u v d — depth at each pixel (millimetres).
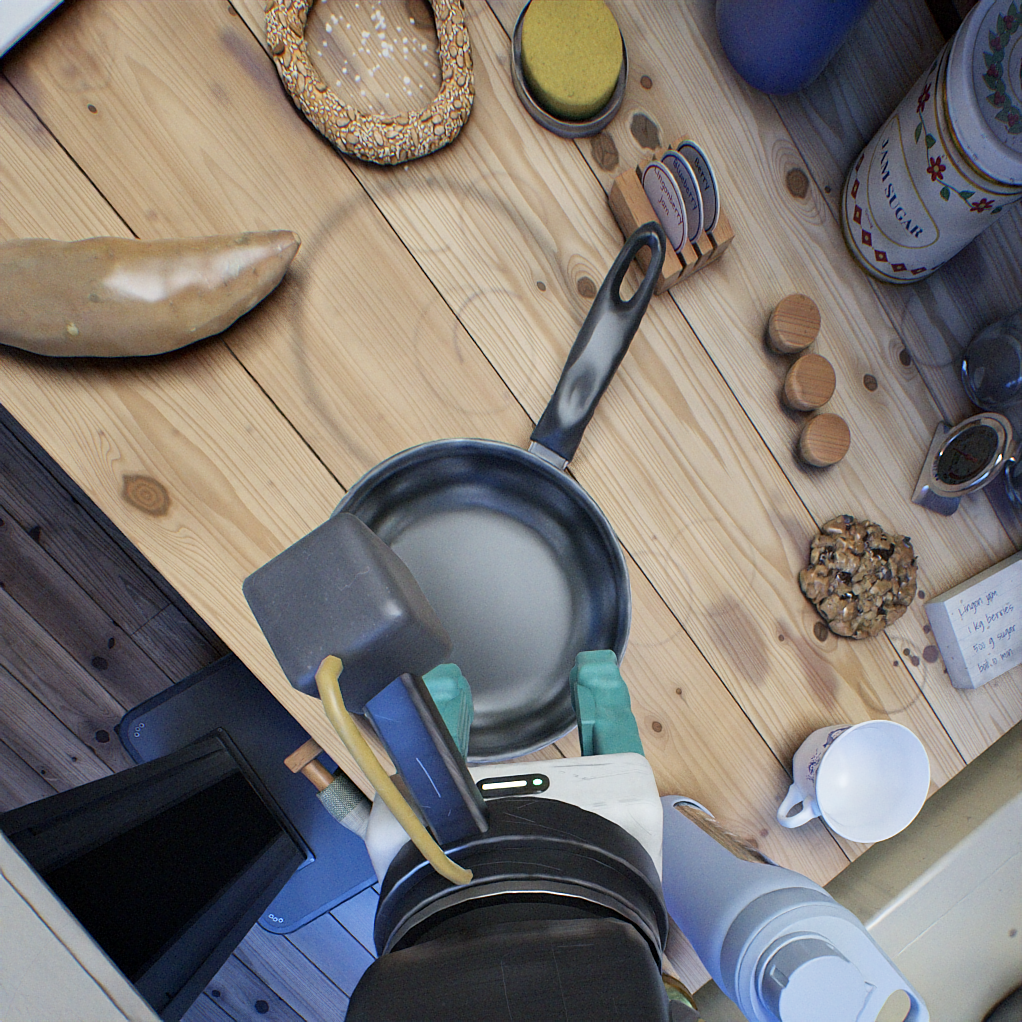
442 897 137
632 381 459
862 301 476
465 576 460
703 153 392
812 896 306
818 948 277
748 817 534
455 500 448
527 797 159
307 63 383
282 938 1288
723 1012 540
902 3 445
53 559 1109
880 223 434
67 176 387
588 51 400
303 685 109
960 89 351
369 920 1310
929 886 516
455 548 456
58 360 402
